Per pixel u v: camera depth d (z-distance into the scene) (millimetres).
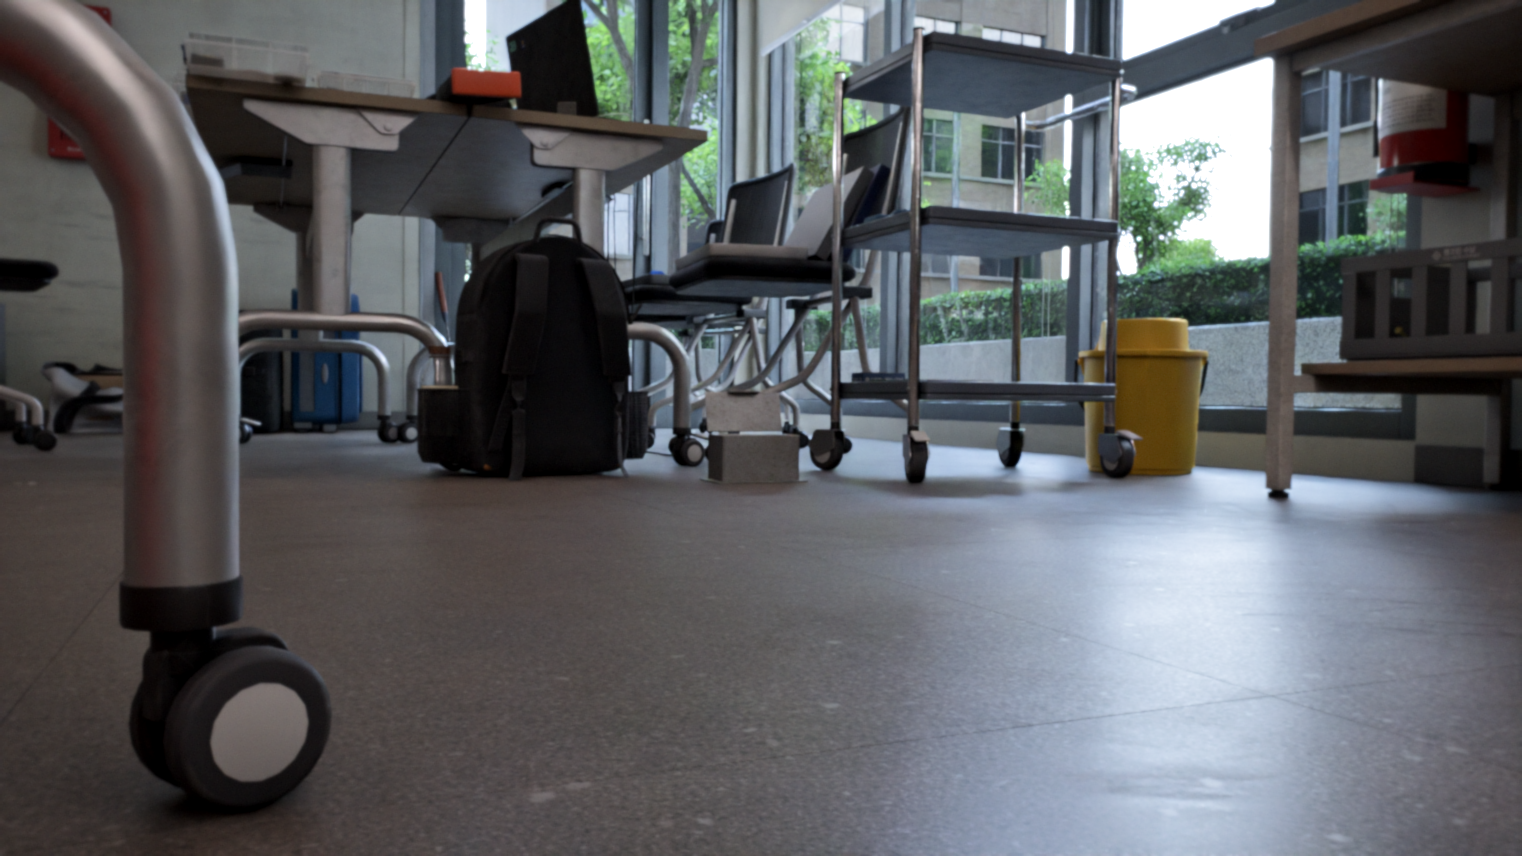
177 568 408
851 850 396
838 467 2537
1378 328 1824
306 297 3390
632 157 2416
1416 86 2079
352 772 471
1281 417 1854
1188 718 565
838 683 626
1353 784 470
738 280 2594
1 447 2997
